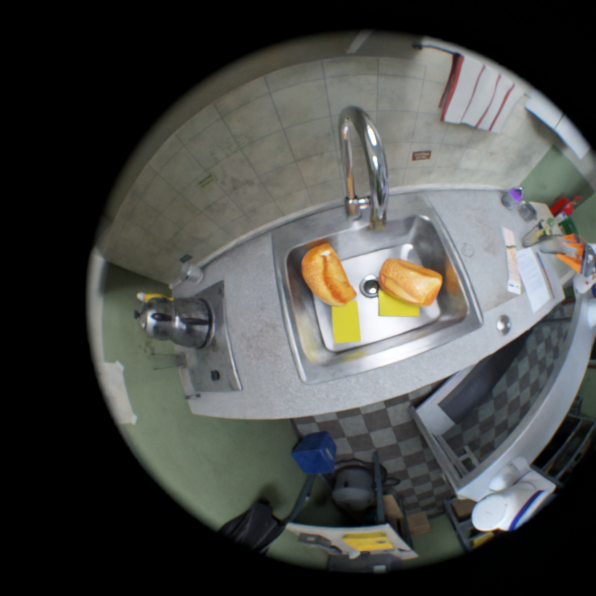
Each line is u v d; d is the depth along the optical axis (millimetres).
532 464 633
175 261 369
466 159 362
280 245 468
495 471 269
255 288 448
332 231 470
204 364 395
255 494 346
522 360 1201
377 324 592
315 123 208
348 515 804
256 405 385
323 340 582
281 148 243
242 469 422
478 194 502
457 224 473
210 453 324
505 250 456
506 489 132
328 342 584
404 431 1143
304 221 480
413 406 1186
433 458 1063
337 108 182
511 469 231
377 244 595
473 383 969
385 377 399
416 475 1024
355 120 114
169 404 274
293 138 229
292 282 472
